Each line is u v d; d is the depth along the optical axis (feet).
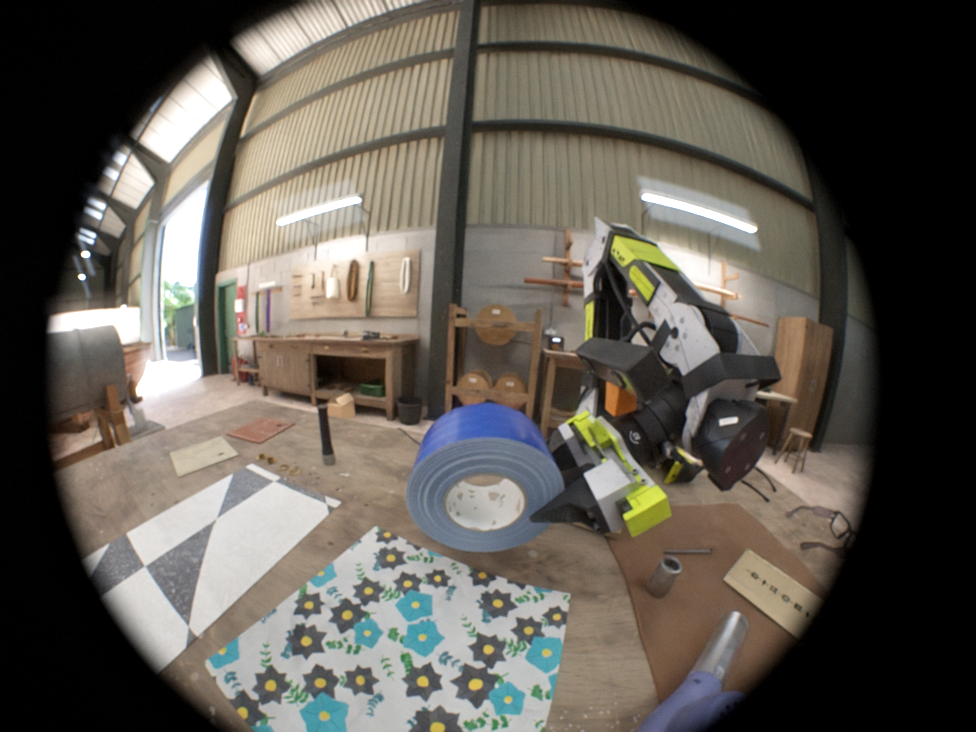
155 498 0.819
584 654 0.521
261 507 1.061
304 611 0.607
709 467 0.461
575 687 0.417
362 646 0.538
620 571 0.842
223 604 0.508
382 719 0.327
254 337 11.722
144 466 1.013
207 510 0.907
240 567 0.686
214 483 1.129
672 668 0.381
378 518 1.173
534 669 0.493
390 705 0.370
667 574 0.649
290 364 10.082
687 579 0.707
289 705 0.292
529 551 1.013
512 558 0.975
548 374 8.107
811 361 5.244
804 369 5.445
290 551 0.854
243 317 13.330
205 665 0.282
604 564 0.895
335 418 2.429
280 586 0.676
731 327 0.506
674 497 1.302
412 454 1.874
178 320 33.571
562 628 0.628
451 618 0.683
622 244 0.849
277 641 0.469
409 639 0.591
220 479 1.181
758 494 1.129
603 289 1.158
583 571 0.874
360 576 0.816
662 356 0.658
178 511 0.815
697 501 1.219
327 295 10.883
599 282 1.071
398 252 10.213
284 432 1.980
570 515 0.629
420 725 0.326
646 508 0.446
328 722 0.283
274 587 0.663
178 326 33.932
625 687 0.377
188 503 0.896
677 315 0.581
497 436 0.622
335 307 11.471
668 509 0.440
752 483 1.273
